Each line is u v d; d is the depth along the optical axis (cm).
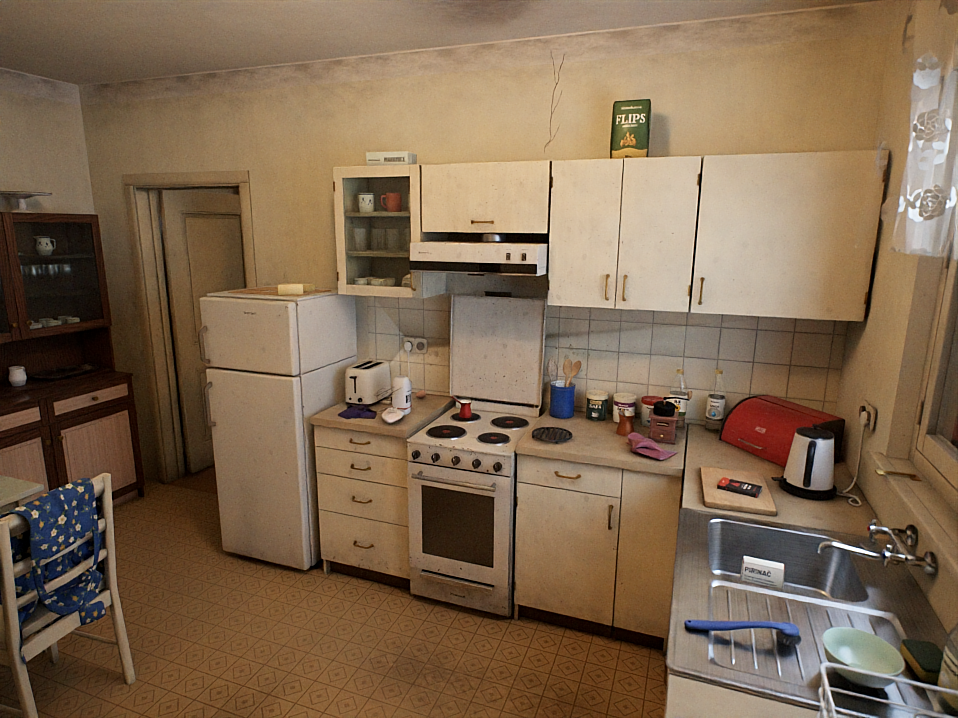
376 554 296.0
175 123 356.5
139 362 407.4
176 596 293.5
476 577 272.8
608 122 271.6
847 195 218.1
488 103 288.9
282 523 306.6
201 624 273.1
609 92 268.9
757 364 269.5
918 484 170.1
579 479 250.1
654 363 285.4
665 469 233.8
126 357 410.8
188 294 417.6
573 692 234.7
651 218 243.3
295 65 321.0
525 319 295.5
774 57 244.3
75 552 219.7
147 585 302.3
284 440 295.0
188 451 431.2
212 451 450.6
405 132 306.7
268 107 332.0
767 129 250.3
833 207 220.3
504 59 282.1
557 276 261.7
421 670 245.8
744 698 117.9
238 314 289.2
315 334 298.2
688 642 133.1
